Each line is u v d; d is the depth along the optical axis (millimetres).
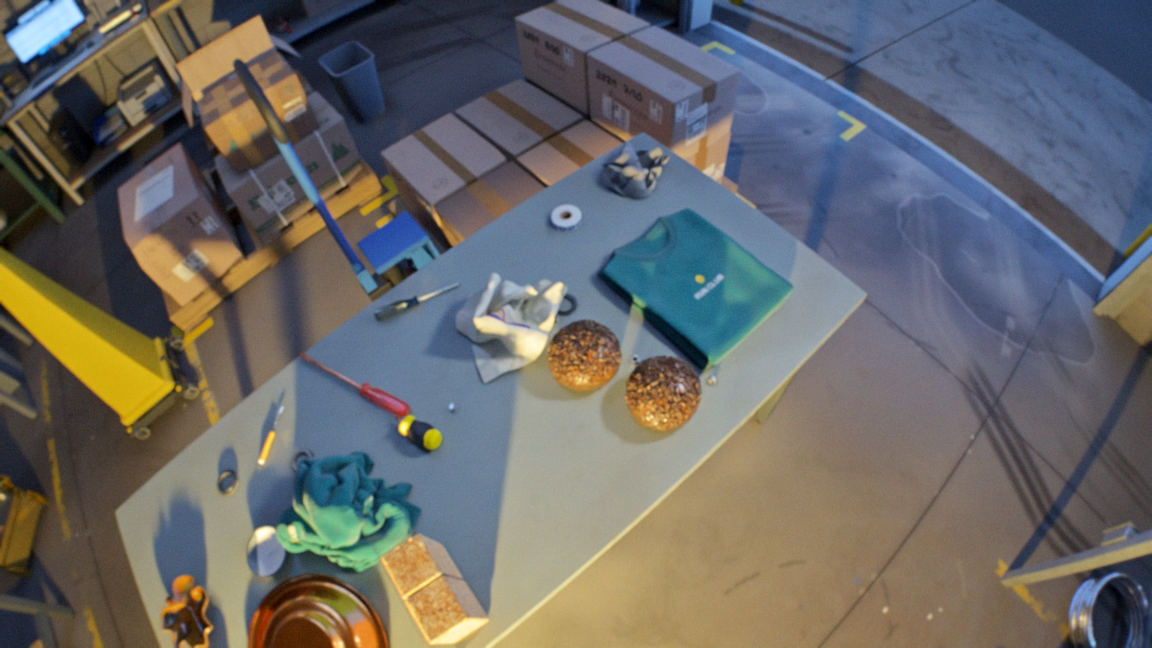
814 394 1901
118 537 1571
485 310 1060
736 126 2663
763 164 2512
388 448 979
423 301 1149
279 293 2157
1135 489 1637
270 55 1985
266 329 2062
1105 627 1380
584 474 957
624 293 1129
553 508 926
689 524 1678
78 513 1602
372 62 2500
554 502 932
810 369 1952
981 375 1927
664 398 942
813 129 2669
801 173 2485
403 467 961
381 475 952
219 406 1878
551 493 940
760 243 1223
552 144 1954
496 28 3261
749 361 1069
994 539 1598
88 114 2684
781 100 2798
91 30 2323
